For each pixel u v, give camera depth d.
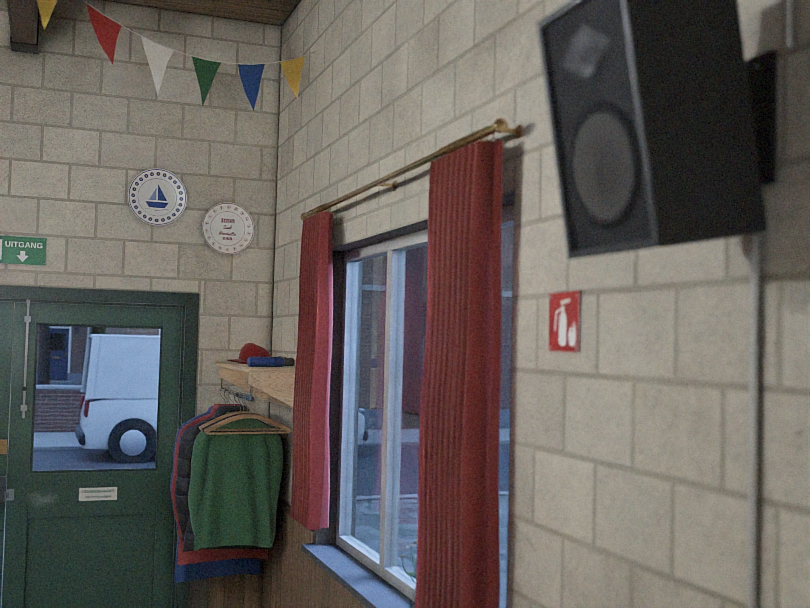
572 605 2.292
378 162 3.824
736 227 1.569
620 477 2.125
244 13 5.442
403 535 9.487
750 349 1.713
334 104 4.479
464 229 2.682
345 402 4.507
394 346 3.917
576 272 2.338
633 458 2.083
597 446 2.217
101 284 5.230
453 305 2.743
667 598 1.947
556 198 2.448
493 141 2.652
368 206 3.925
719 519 1.806
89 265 5.212
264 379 4.603
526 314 2.577
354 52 4.201
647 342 2.048
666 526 1.959
